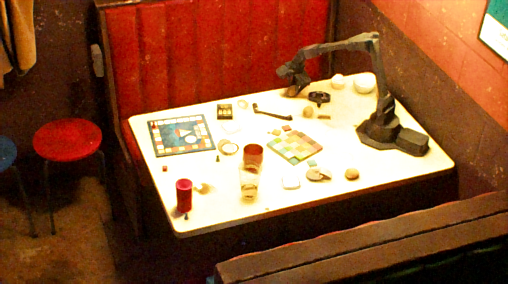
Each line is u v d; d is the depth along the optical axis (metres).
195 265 3.467
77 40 3.414
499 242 2.231
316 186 2.809
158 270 3.435
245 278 2.055
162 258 3.493
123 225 3.652
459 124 2.888
